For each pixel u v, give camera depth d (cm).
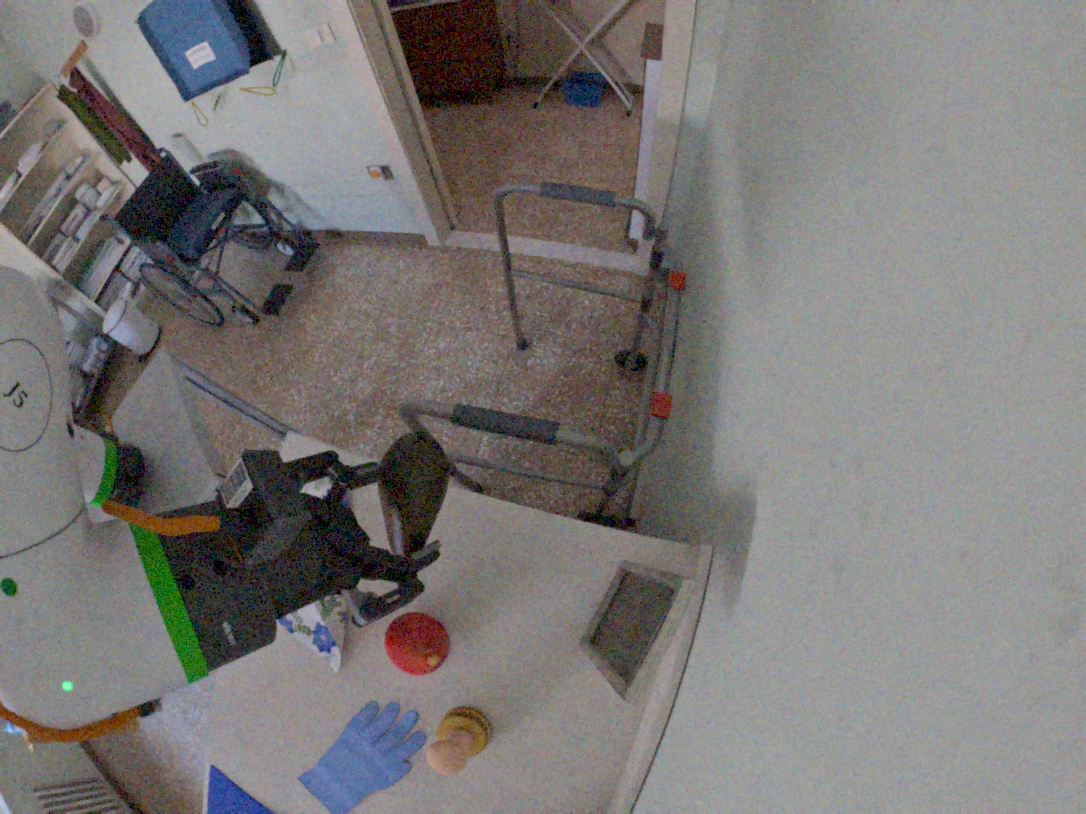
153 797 79.3
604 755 33.3
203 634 14.0
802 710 13.5
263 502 15.5
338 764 33.8
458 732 32.6
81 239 146.3
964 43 5.6
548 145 209.9
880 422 15.5
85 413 184.4
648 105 106.3
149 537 14.2
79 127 112.1
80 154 133.1
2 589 5.0
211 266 212.4
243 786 31.6
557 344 156.5
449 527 46.0
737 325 47.2
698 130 97.2
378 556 27.4
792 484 24.4
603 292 107.2
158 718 102.8
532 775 33.0
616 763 32.6
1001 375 7.5
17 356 6.9
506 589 42.5
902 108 12.3
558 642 39.5
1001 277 7.4
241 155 146.2
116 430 61.2
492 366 156.0
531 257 175.4
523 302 166.1
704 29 68.2
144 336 182.3
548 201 189.4
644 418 96.9
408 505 31.0
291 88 109.4
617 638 33.2
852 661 11.8
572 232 179.0
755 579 25.7
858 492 16.2
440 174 159.9
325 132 130.0
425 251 185.0
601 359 151.9
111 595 10.6
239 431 158.9
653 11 170.2
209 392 82.7
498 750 34.7
